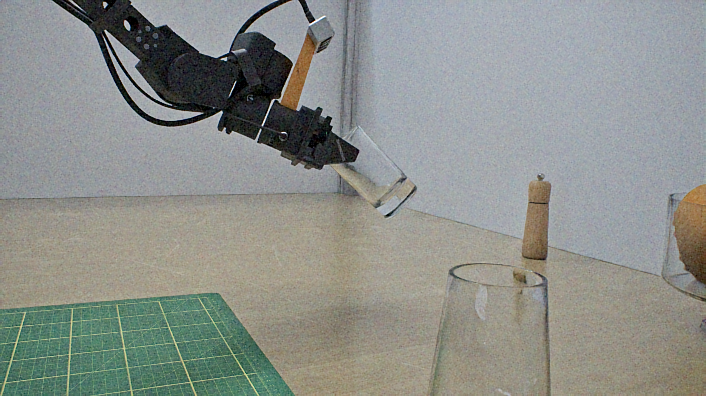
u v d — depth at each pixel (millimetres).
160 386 520
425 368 588
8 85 1537
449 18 1518
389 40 1778
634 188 1056
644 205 1039
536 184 1093
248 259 1011
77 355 579
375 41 1852
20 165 1574
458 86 1491
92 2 616
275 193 1922
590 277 987
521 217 1306
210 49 1765
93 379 528
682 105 974
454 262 1054
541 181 1094
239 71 707
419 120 1648
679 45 976
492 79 1379
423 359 611
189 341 627
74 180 1640
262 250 1085
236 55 703
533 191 1097
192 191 1795
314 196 1892
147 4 1667
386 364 594
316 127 760
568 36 1180
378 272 960
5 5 1511
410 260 1055
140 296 781
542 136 1246
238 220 1390
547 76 1230
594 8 1123
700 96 947
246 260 1003
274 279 892
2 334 624
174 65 660
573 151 1175
